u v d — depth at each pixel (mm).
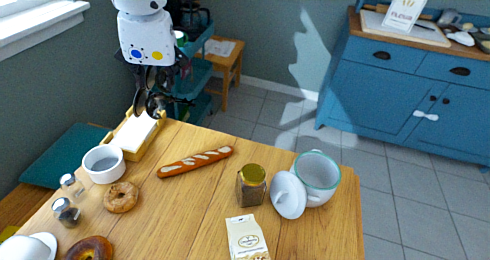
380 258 1387
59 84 1099
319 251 649
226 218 690
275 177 707
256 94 2352
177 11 1505
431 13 1681
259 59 2265
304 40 2047
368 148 1983
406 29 1450
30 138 1036
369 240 1453
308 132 2051
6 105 917
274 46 2149
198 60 1792
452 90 1550
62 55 1077
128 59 515
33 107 1013
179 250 620
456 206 1675
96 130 1140
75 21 1081
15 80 923
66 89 1140
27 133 1018
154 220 668
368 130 1899
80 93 1223
